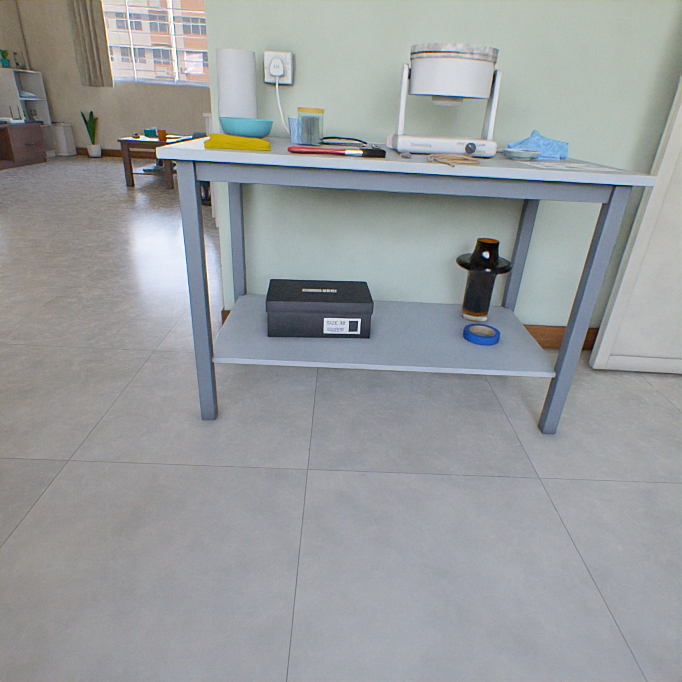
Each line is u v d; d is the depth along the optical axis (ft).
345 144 4.490
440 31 4.735
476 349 4.701
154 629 2.696
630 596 3.055
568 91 4.983
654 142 5.214
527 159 4.099
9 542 3.159
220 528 3.360
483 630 2.798
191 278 3.851
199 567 3.070
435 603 2.936
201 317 4.006
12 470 3.756
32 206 12.260
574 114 5.082
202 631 2.701
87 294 7.121
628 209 5.538
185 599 2.868
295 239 5.664
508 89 4.970
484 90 3.827
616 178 3.434
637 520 3.648
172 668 2.517
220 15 4.661
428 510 3.622
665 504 3.820
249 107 4.568
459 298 6.021
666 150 4.696
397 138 4.009
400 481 3.889
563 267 5.848
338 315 4.645
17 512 3.387
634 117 5.100
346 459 4.096
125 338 5.903
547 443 4.457
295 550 3.229
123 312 6.605
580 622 2.877
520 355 4.635
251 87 4.515
